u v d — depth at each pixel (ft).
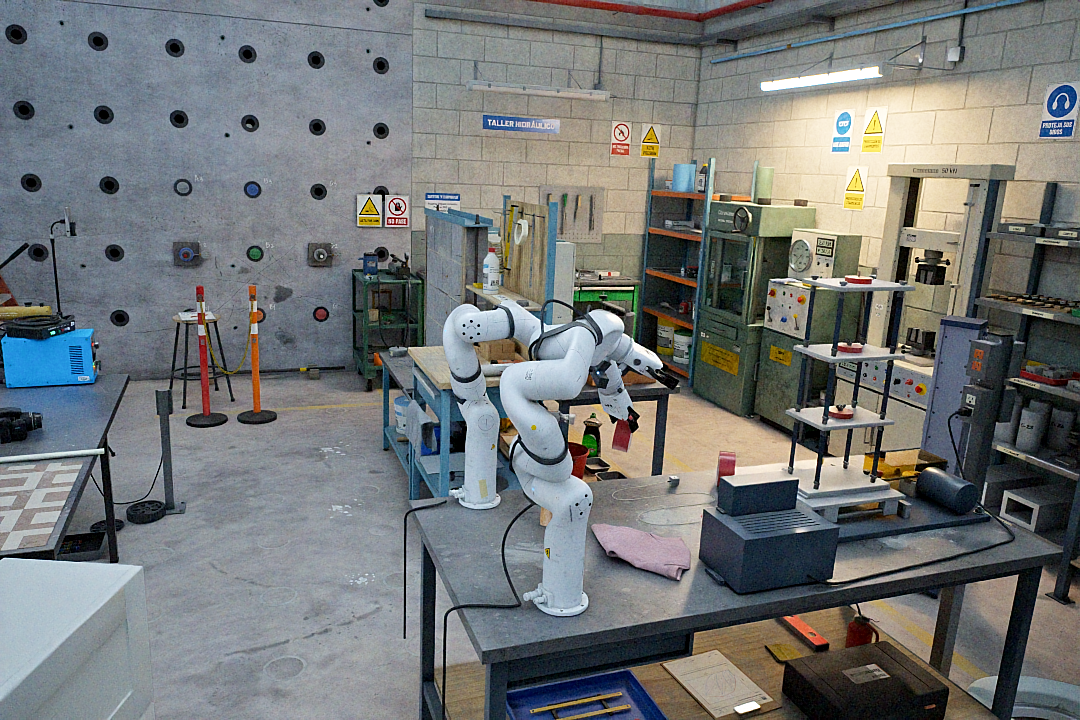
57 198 18.887
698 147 23.963
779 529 6.421
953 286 14.036
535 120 22.376
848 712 7.268
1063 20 13.257
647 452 16.791
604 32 22.307
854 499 7.584
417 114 21.255
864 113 17.550
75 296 19.497
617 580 6.483
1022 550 7.348
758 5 20.952
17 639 5.346
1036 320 13.913
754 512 6.675
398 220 21.652
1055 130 13.444
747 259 18.880
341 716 8.404
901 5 16.459
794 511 6.779
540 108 22.356
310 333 21.636
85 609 5.729
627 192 23.857
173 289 20.213
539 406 5.545
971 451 8.573
